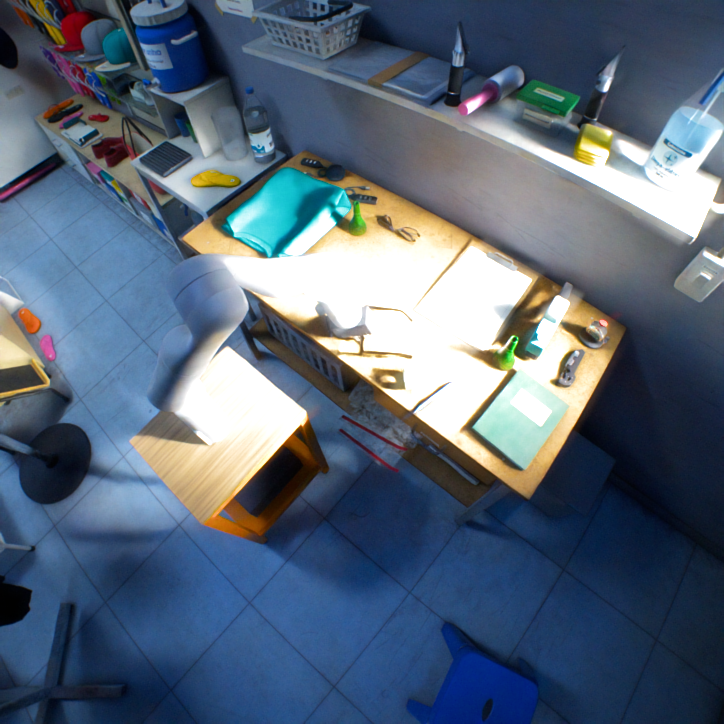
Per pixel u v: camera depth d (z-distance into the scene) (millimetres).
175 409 875
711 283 803
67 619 1444
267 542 1614
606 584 1467
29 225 2657
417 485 1707
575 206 958
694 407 1098
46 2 1811
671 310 955
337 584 1529
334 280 813
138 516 1670
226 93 1532
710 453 1165
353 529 1630
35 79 2496
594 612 1422
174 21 1261
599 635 1381
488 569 1530
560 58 736
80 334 2152
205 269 525
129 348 2091
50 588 1520
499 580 1507
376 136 1245
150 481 1745
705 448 1167
